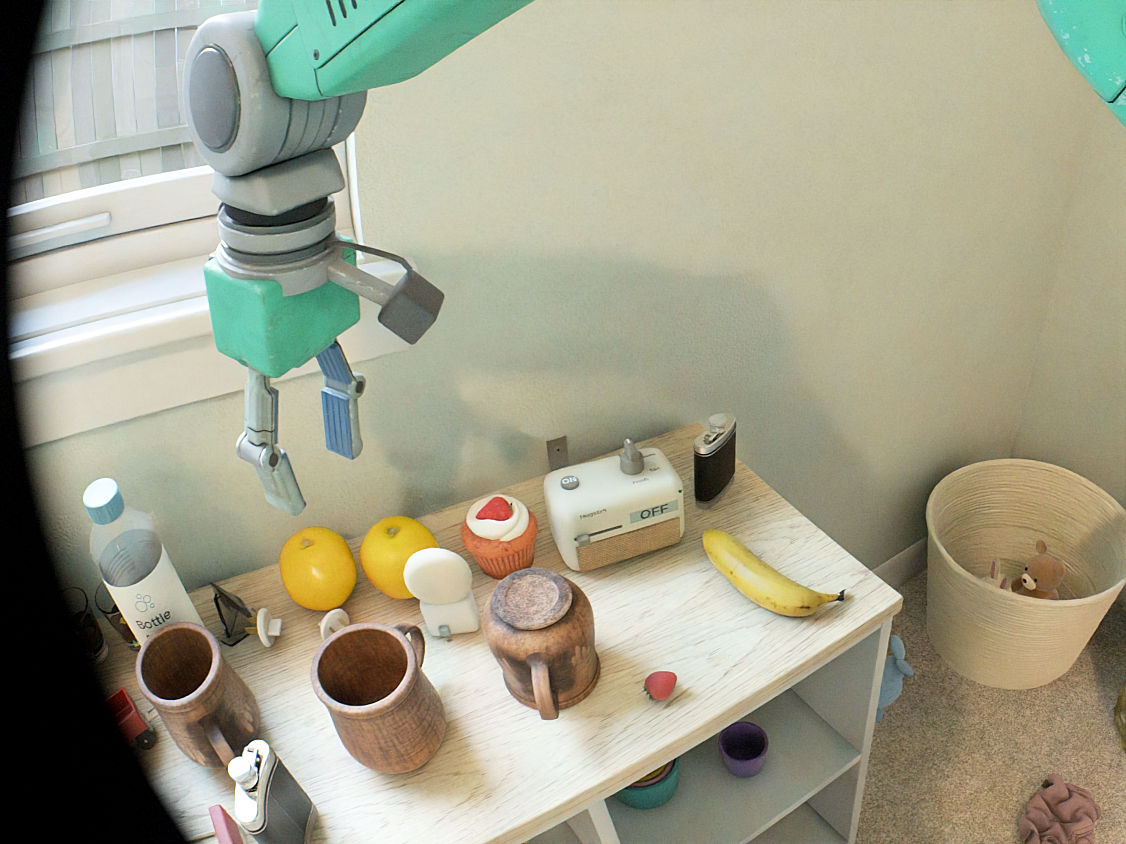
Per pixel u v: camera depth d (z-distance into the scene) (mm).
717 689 539
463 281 595
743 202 839
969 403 1448
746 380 947
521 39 562
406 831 325
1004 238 1323
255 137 207
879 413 1218
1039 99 1245
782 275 933
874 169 995
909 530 1451
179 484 387
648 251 758
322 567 441
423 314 288
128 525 339
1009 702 1249
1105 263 1456
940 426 1393
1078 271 1498
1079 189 1462
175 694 277
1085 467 1575
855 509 1267
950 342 1310
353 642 375
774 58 796
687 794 669
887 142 995
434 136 528
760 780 713
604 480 626
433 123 524
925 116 1036
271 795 250
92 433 305
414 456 596
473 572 565
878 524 1348
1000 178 1242
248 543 454
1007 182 1263
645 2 646
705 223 806
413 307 284
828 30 840
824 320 1028
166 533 376
